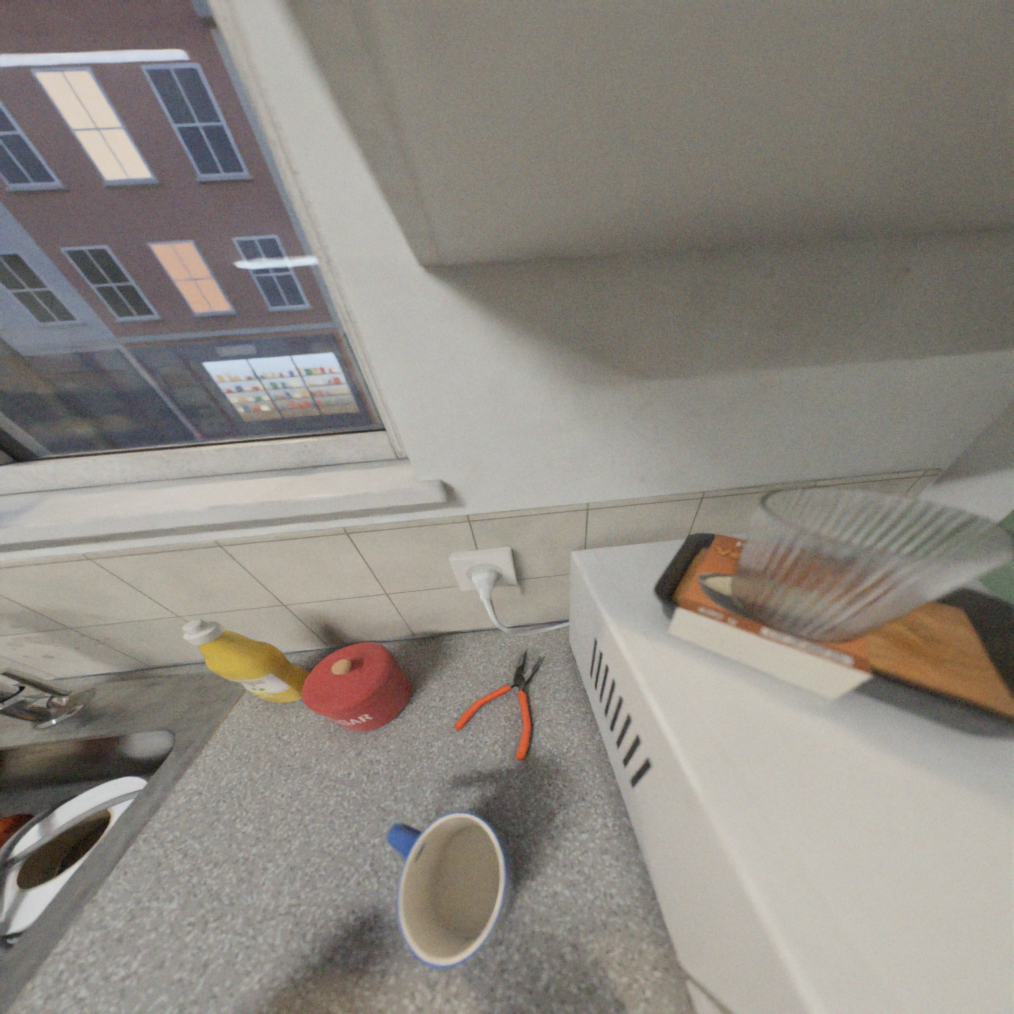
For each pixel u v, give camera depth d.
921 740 0.157
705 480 0.378
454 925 0.243
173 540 0.359
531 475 0.348
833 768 0.149
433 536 0.384
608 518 0.393
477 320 0.246
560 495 0.371
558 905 0.252
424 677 0.456
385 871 0.277
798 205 0.173
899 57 0.089
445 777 0.339
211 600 0.421
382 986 0.224
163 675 0.495
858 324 0.276
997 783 0.140
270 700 0.430
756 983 0.123
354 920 0.253
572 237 0.191
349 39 0.073
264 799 0.333
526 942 0.237
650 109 0.100
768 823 0.134
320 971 0.232
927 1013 0.093
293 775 0.352
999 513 0.368
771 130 0.114
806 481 0.389
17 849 0.381
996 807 0.133
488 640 0.511
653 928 0.238
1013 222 0.226
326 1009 0.217
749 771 0.151
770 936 0.109
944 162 0.143
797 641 0.177
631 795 0.267
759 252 0.235
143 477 0.422
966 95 0.105
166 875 0.285
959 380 0.322
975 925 0.107
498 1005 0.214
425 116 0.096
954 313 0.278
